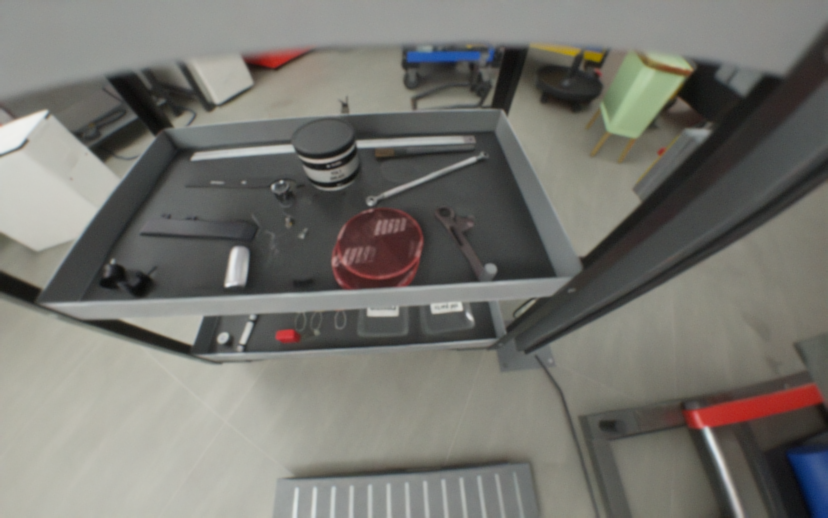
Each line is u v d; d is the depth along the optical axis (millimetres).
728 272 948
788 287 904
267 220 431
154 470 622
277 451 658
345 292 305
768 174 201
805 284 910
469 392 739
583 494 599
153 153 491
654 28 94
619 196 1181
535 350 721
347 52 2169
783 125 184
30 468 594
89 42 85
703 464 610
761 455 587
